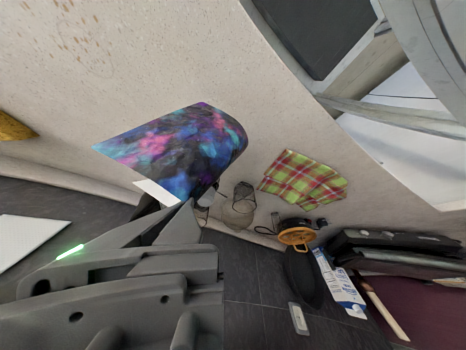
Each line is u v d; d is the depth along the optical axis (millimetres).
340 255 663
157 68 248
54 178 413
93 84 274
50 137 360
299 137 329
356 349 684
